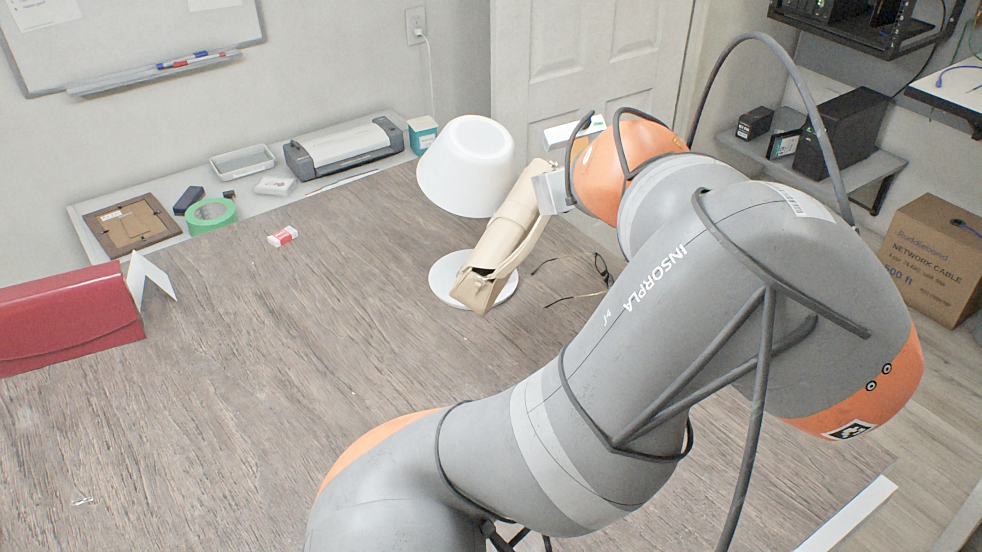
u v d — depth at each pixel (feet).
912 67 9.098
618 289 1.754
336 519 2.115
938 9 8.605
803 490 3.837
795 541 3.614
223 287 5.114
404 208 5.850
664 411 1.649
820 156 9.063
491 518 2.283
